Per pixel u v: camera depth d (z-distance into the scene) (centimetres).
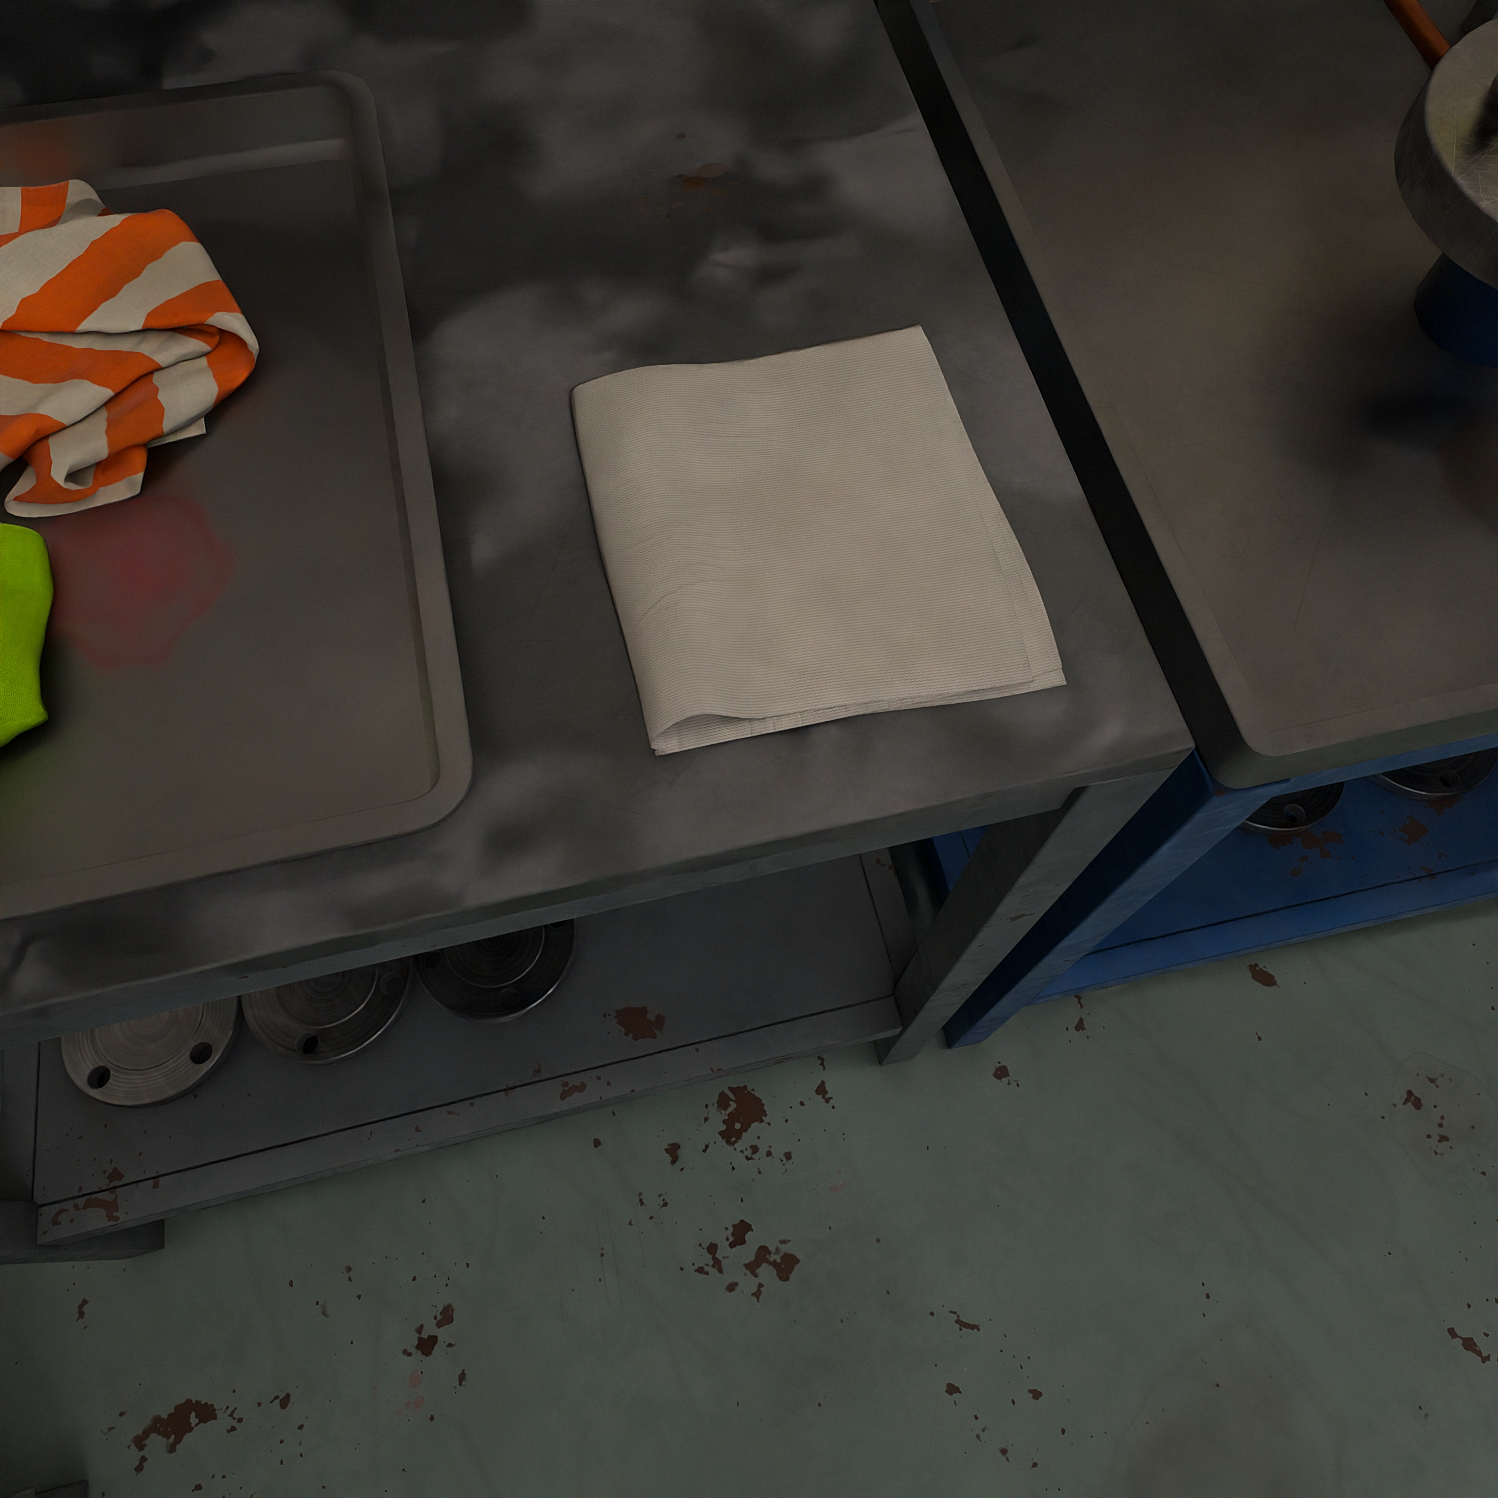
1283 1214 114.6
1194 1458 105.9
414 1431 106.6
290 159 57.3
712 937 104.0
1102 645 46.2
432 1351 109.3
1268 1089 119.7
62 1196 94.8
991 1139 117.4
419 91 60.3
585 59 61.5
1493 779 113.1
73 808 42.6
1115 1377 108.5
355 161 57.3
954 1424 106.8
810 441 49.9
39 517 48.2
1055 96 71.1
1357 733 48.4
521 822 42.8
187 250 52.0
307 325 52.9
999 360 52.7
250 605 46.4
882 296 54.3
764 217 56.6
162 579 46.9
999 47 73.0
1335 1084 120.0
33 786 43.0
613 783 43.5
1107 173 68.2
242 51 61.5
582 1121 118.0
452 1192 115.2
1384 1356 109.5
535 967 101.0
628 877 42.5
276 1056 99.5
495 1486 104.8
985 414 51.3
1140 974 105.0
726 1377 108.3
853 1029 100.5
